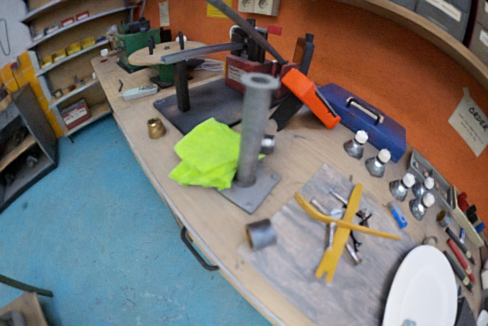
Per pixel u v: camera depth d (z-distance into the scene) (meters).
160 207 1.167
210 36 0.803
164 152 0.295
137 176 1.319
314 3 0.377
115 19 1.262
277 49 0.593
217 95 0.403
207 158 0.258
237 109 0.367
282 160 0.296
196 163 0.249
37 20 0.603
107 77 0.746
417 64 0.259
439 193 0.256
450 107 0.226
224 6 0.180
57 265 0.761
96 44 1.113
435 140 0.305
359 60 0.396
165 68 0.599
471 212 0.179
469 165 0.215
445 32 0.095
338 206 0.240
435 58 0.203
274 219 0.225
